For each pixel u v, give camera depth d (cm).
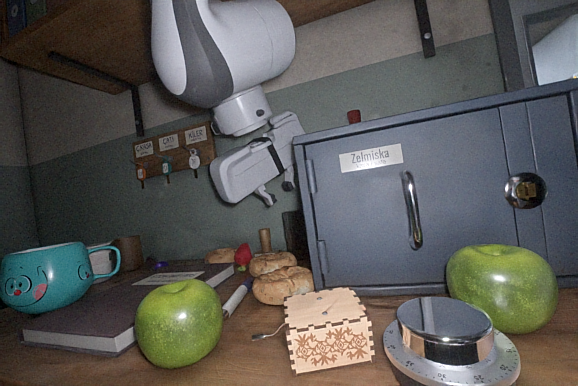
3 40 49.1
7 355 26.7
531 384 14.0
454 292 20.7
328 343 18.0
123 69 61.4
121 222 75.7
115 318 27.9
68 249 40.4
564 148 23.0
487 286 17.9
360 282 29.6
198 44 22.0
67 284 38.9
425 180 27.0
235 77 26.4
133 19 45.9
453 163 26.1
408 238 27.7
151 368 21.4
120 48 53.4
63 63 53.5
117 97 74.1
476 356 13.4
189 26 21.2
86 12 42.3
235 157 38.2
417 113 26.8
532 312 16.6
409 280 27.9
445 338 13.8
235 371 19.6
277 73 32.5
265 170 42.8
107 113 75.6
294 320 18.9
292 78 57.3
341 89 54.1
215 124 41.8
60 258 39.0
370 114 52.6
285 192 59.1
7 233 81.2
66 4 41.3
